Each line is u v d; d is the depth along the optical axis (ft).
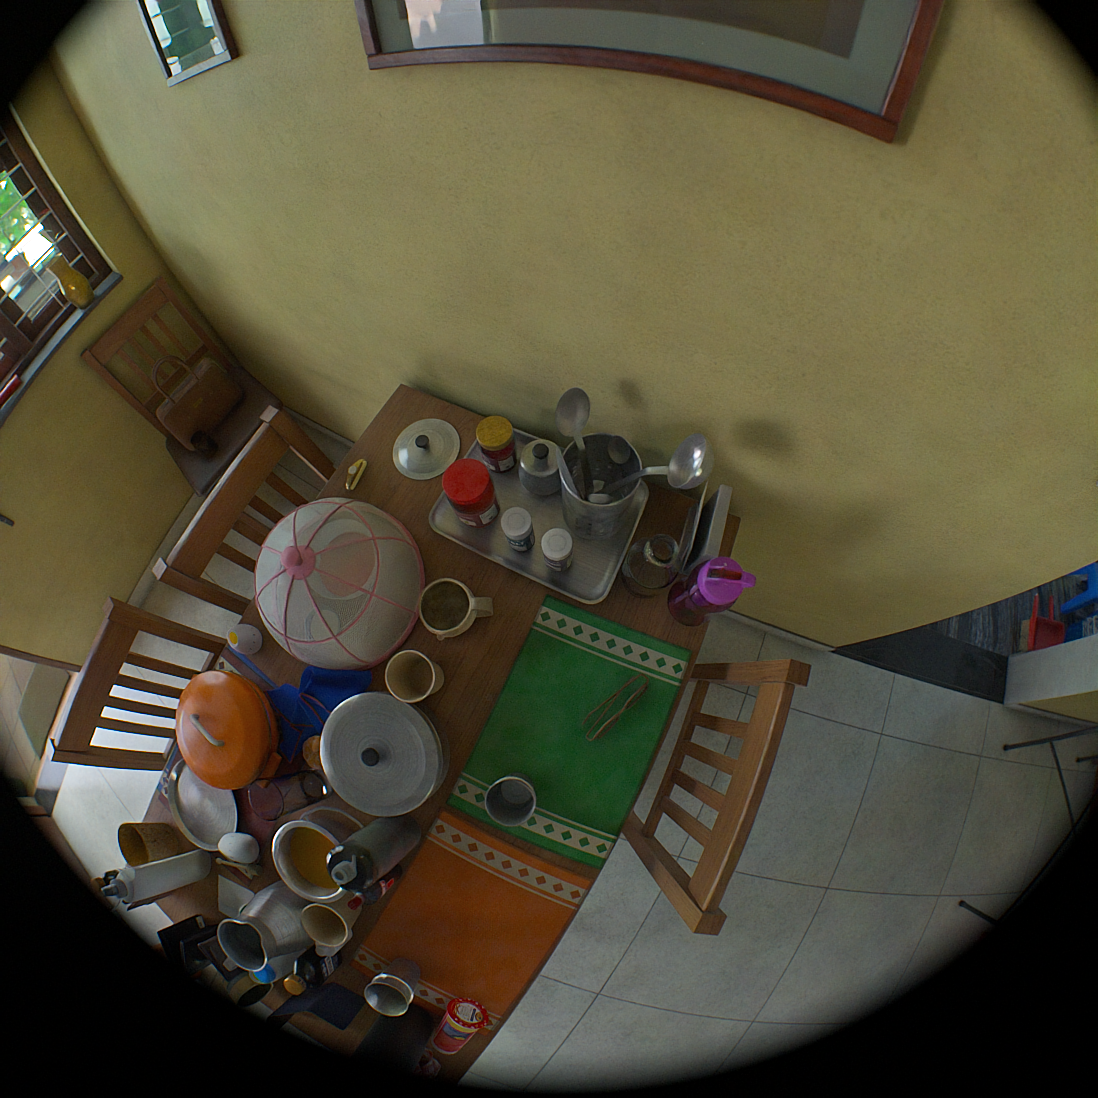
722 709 4.017
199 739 1.518
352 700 1.834
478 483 2.242
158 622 2.020
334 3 0.945
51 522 2.948
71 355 2.856
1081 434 0.958
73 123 1.833
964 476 1.476
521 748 1.922
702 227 1.281
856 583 2.690
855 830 3.072
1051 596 3.957
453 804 1.752
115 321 3.180
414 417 2.999
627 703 1.935
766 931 2.560
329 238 2.138
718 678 2.251
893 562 2.264
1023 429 1.131
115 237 2.891
